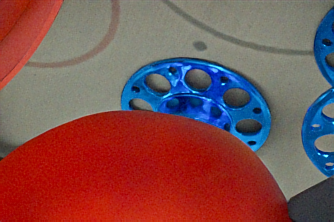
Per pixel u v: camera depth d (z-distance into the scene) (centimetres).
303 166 56.0
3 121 58.7
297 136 54.0
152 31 50.0
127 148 14.7
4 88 56.2
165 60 51.2
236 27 48.5
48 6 39.2
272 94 51.8
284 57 49.4
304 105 51.9
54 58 53.2
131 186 14.2
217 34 49.1
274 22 47.7
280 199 15.4
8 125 59.0
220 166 14.8
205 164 14.7
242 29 48.5
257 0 46.8
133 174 14.3
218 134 15.7
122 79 53.4
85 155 14.7
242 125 54.3
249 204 14.5
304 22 47.2
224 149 15.2
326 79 49.5
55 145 15.2
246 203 14.5
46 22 39.2
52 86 55.2
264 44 49.0
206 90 51.8
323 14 46.6
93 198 14.2
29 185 14.7
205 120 51.1
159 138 14.9
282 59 49.6
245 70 50.8
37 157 15.2
